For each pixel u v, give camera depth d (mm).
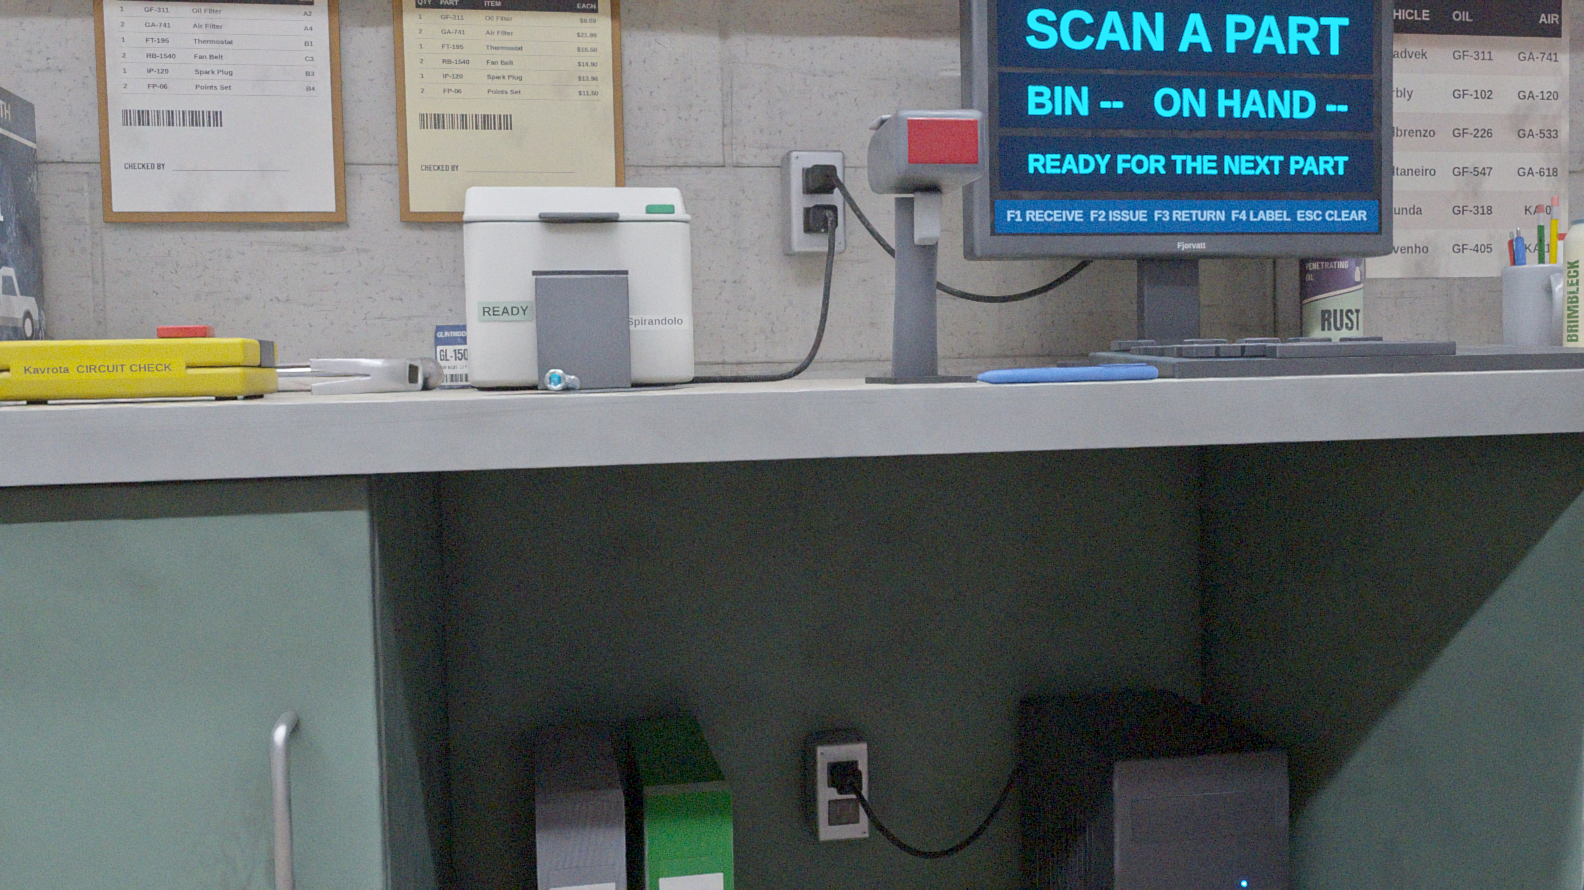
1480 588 1075
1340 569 1261
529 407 781
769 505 1433
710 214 1423
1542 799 1015
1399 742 1182
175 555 772
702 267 1424
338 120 1337
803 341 1448
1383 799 1207
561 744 1316
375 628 804
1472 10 1573
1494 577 1059
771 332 1441
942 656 1476
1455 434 893
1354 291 1444
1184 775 1232
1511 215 1594
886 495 1456
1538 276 1321
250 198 1323
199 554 774
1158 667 1524
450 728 1382
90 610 765
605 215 1029
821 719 1454
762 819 1447
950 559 1473
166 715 775
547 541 1392
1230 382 862
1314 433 874
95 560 764
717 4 1415
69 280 1311
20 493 755
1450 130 1574
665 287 1052
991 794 1493
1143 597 1516
